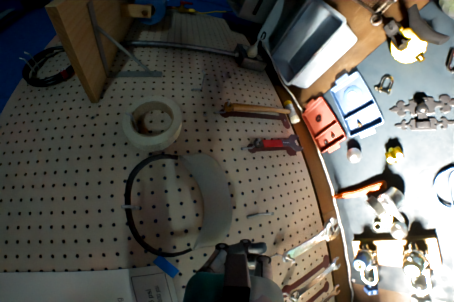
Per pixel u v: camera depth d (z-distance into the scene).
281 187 0.348
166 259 0.209
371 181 0.296
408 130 0.205
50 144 0.190
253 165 0.343
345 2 0.259
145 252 0.203
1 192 0.118
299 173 0.388
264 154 0.367
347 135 0.359
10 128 0.154
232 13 0.847
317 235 0.285
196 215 0.282
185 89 0.360
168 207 0.245
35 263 0.113
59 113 0.215
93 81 0.223
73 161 0.203
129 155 0.252
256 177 0.333
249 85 0.459
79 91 0.250
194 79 0.385
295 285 0.259
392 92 0.226
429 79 0.148
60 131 0.207
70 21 0.113
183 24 0.504
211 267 0.105
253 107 0.364
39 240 0.130
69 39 0.124
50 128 0.198
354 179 0.343
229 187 0.302
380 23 0.202
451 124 0.124
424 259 0.132
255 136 0.379
